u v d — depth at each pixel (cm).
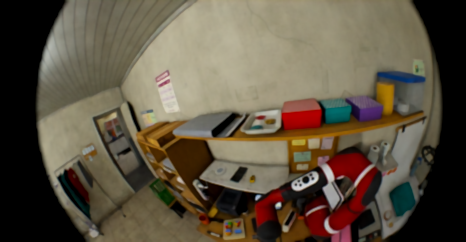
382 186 34.9
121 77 148.8
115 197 117.1
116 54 78.4
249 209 79.8
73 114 73.3
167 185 111.2
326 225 24.0
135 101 156.6
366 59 36.2
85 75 60.1
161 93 110.1
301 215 44.3
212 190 98.8
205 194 84.5
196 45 74.9
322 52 47.3
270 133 47.1
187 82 89.2
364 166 20.8
